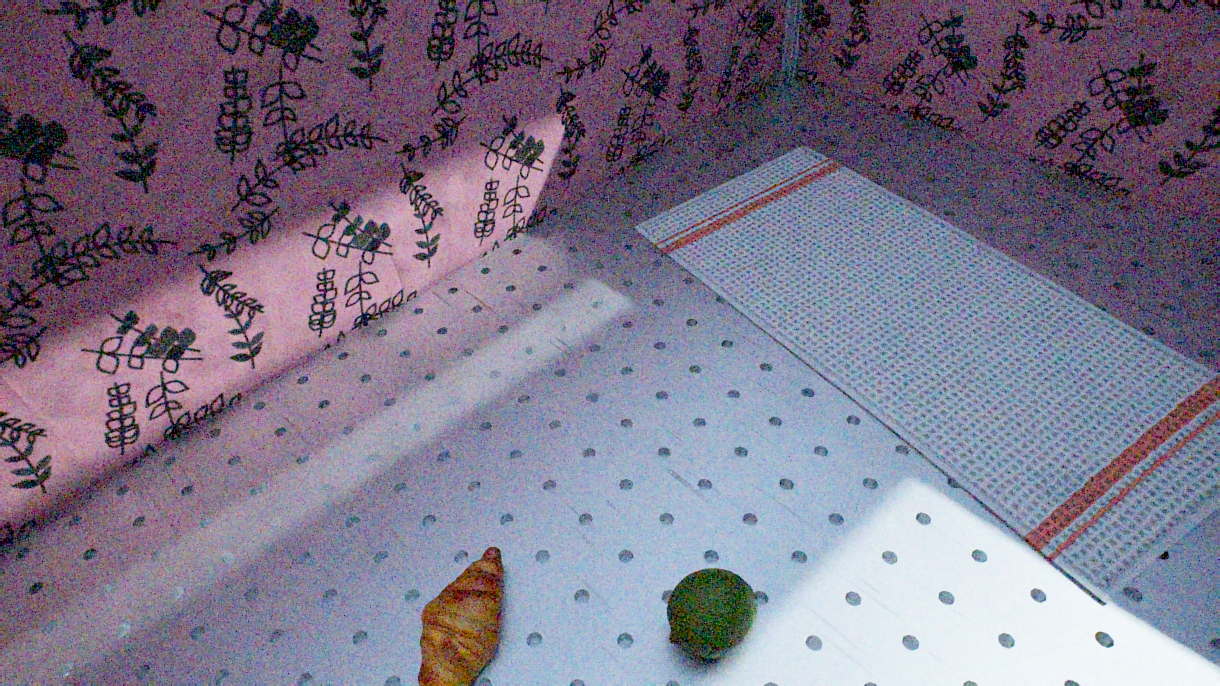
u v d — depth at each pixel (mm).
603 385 761
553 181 952
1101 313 758
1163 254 816
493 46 789
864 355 751
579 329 824
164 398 737
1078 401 684
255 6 610
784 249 881
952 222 890
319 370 819
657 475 677
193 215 665
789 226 911
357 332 857
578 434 719
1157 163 850
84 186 590
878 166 987
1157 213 866
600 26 876
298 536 670
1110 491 615
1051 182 928
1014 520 607
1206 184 828
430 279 894
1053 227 867
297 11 635
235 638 606
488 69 800
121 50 559
